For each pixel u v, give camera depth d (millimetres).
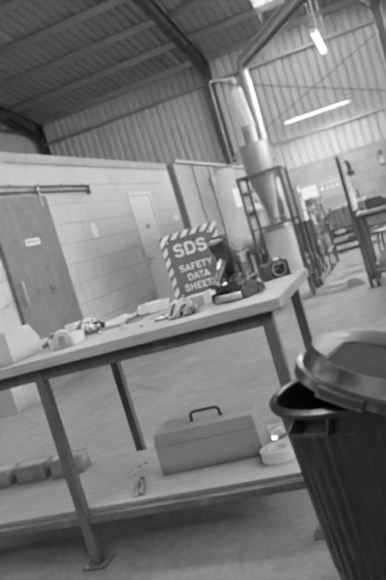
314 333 5907
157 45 15588
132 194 10496
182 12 14055
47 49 14595
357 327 5608
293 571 2126
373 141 15765
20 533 2674
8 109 16627
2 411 6371
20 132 17215
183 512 2852
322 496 1827
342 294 7719
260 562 2243
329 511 1817
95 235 8876
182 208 7952
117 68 15945
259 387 4589
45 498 2887
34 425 5583
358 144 15863
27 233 7192
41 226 7509
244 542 2418
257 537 2426
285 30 15935
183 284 2902
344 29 15585
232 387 4823
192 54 15287
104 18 13897
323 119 16021
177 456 2698
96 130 17732
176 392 5212
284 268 2856
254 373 5057
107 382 6586
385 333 1915
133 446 4078
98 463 3168
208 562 2351
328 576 2038
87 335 2810
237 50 16329
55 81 16096
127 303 9293
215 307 2419
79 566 2631
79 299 8024
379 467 1708
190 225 7955
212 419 2697
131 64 15831
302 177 16038
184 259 2887
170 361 6701
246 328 2275
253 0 14524
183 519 2780
